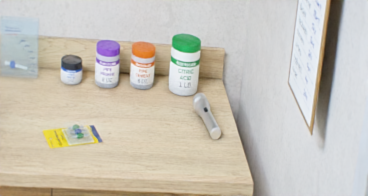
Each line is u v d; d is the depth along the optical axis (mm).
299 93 1886
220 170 2224
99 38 2634
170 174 2178
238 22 2670
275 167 2249
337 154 1735
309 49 1818
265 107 2388
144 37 2650
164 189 2164
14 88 2483
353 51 1659
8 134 2255
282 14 2232
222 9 2650
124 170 2169
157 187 2160
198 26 2659
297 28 1921
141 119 2411
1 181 2105
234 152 2313
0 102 2400
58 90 2504
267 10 2406
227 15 2658
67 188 2132
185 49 2517
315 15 1782
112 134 2319
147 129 2366
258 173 2446
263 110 2412
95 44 2614
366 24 1591
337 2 1771
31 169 2122
